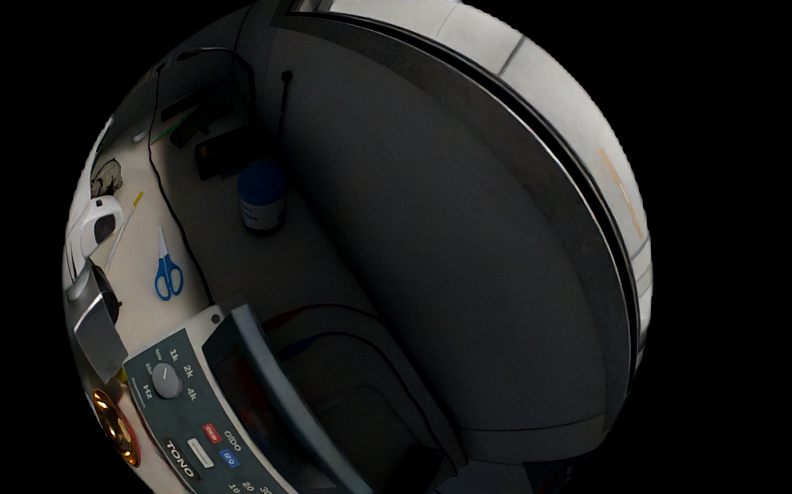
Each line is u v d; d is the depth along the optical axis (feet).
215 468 0.658
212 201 1.294
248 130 1.355
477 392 0.951
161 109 1.540
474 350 0.883
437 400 1.211
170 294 1.027
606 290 0.340
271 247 1.282
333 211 1.340
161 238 1.111
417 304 1.080
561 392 0.549
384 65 0.578
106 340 0.426
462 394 1.051
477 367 0.900
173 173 1.295
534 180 0.434
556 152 0.378
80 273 0.314
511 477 0.871
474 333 0.853
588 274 0.386
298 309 1.096
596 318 0.383
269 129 1.593
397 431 1.076
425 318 1.072
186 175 1.314
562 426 0.543
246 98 1.755
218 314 0.929
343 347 1.183
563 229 0.417
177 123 1.487
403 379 1.189
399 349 1.244
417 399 1.163
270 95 1.344
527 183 0.454
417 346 1.219
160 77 1.143
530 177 0.440
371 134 0.842
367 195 1.040
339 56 0.714
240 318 0.749
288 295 1.212
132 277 0.989
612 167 2.043
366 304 1.293
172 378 0.722
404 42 0.468
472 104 0.458
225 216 1.281
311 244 1.345
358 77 0.722
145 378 0.710
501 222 0.595
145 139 1.344
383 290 1.266
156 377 0.695
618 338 0.306
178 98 1.653
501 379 0.801
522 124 0.381
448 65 0.429
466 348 0.919
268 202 1.054
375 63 0.624
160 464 0.627
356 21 0.544
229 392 0.783
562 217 0.408
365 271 1.334
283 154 1.567
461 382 1.025
